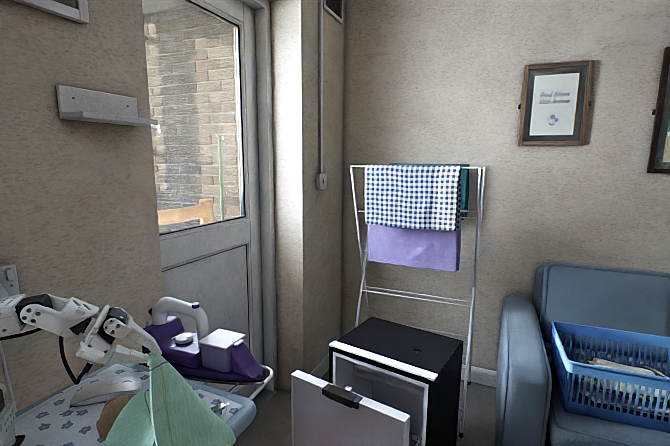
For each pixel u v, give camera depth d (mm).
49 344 879
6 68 765
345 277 2536
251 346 2059
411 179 1752
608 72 1807
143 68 1050
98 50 932
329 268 2341
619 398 1362
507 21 1940
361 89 2297
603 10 1779
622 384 1371
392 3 2150
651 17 1715
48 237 860
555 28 1864
